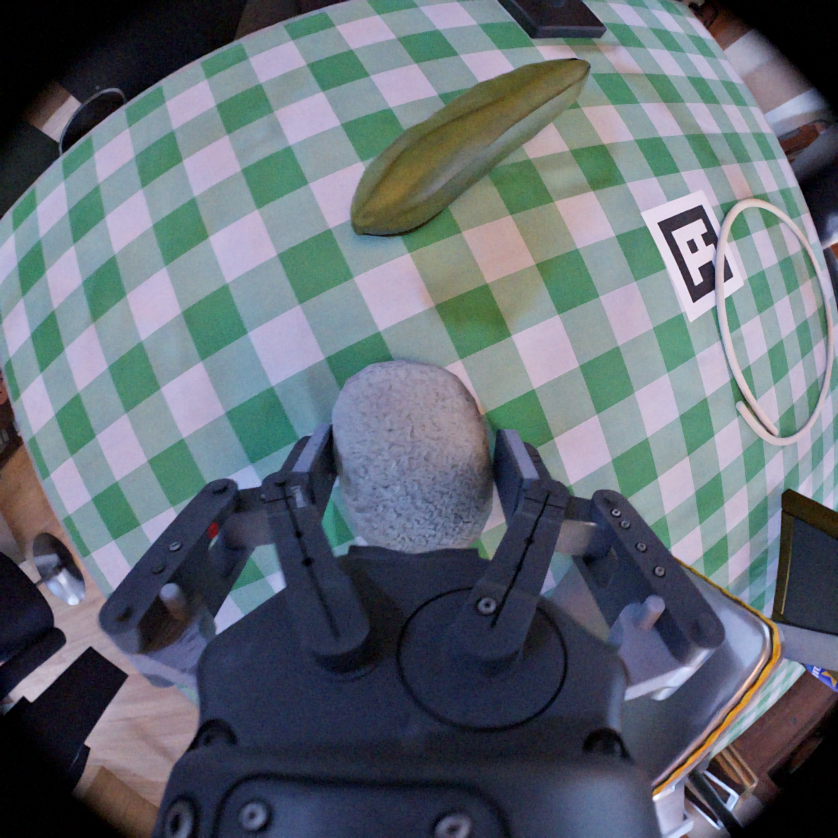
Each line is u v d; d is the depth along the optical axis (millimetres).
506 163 148
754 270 172
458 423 129
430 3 126
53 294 127
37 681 1004
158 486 149
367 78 133
